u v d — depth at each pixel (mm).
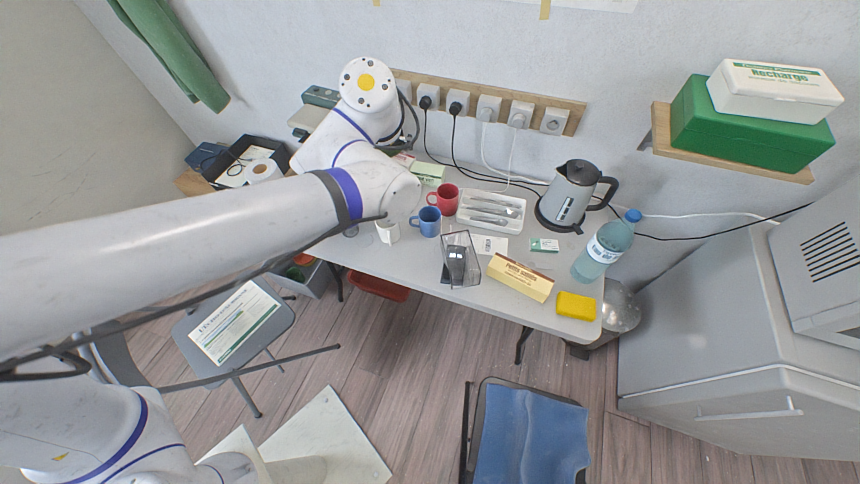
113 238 272
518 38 865
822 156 844
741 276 914
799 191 939
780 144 666
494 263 956
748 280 886
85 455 507
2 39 1190
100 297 265
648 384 1204
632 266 1487
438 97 1063
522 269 943
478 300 951
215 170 1535
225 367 1107
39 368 417
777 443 1020
